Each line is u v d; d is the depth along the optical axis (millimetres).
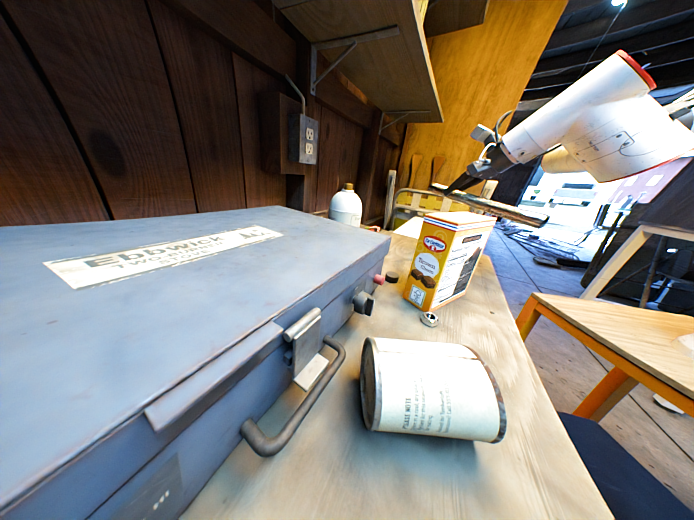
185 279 186
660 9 2463
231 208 598
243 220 373
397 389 174
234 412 154
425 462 187
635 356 506
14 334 128
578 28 2652
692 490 952
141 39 389
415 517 162
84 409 96
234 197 596
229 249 252
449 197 580
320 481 169
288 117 576
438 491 174
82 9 346
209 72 474
